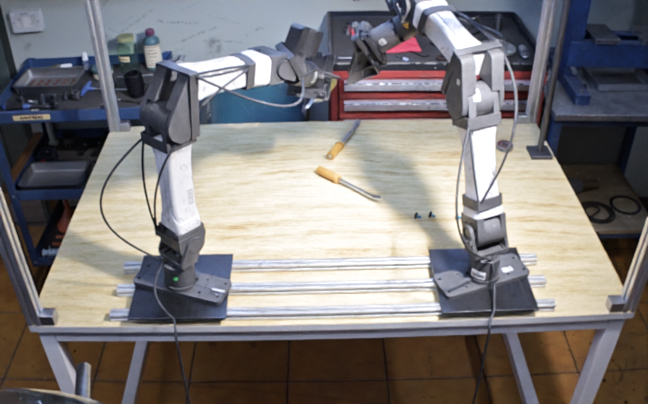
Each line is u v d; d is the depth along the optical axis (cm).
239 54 127.6
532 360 238.5
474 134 127.7
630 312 136.9
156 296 134.0
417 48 222.5
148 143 122.5
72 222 164.2
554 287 143.6
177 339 130.9
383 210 166.3
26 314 134.1
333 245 156.0
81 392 89.8
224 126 200.1
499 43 124.6
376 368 237.6
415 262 148.0
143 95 232.0
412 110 219.5
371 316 137.2
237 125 200.4
